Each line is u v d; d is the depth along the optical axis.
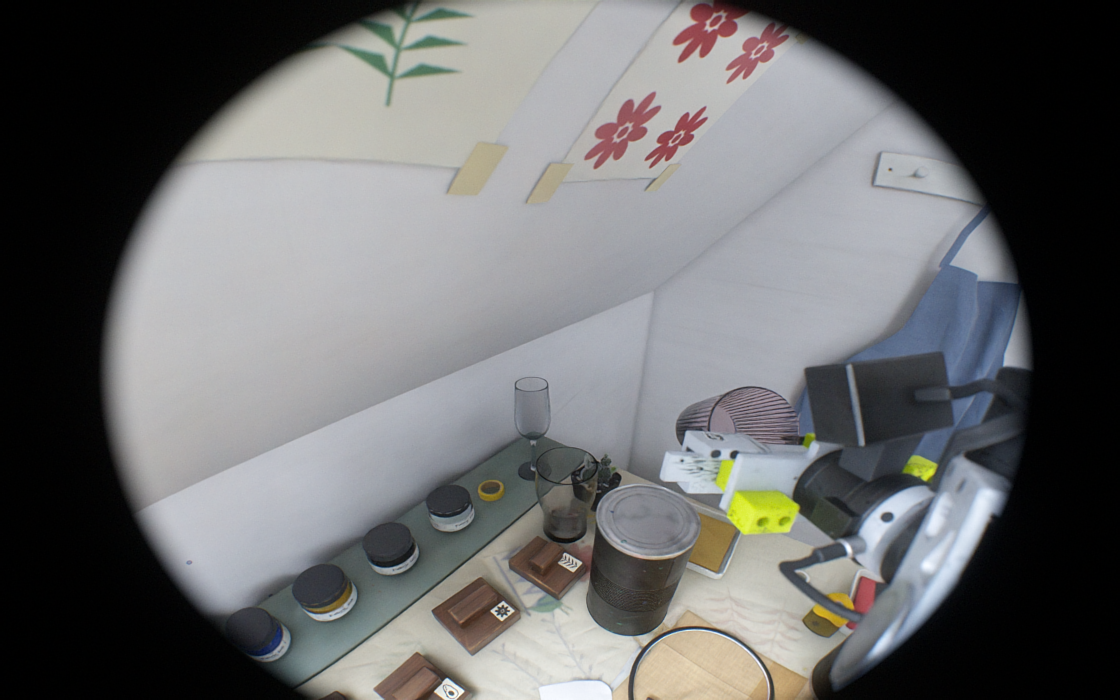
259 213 0.155
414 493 0.650
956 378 0.748
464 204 0.244
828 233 0.827
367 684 0.364
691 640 0.423
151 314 0.159
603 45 0.176
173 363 0.200
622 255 0.581
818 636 0.419
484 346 0.592
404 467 0.613
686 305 1.106
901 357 0.176
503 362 0.717
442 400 0.629
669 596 0.402
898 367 0.174
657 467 1.445
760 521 0.209
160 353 0.185
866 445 0.168
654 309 1.169
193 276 0.160
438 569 0.521
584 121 0.232
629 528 0.370
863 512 0.177
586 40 0.167
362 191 0.182
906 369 0.175
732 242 0.960
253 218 0.155
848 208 0.782
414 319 0.358
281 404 0.344
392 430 0.570
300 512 0.488
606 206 0.379
